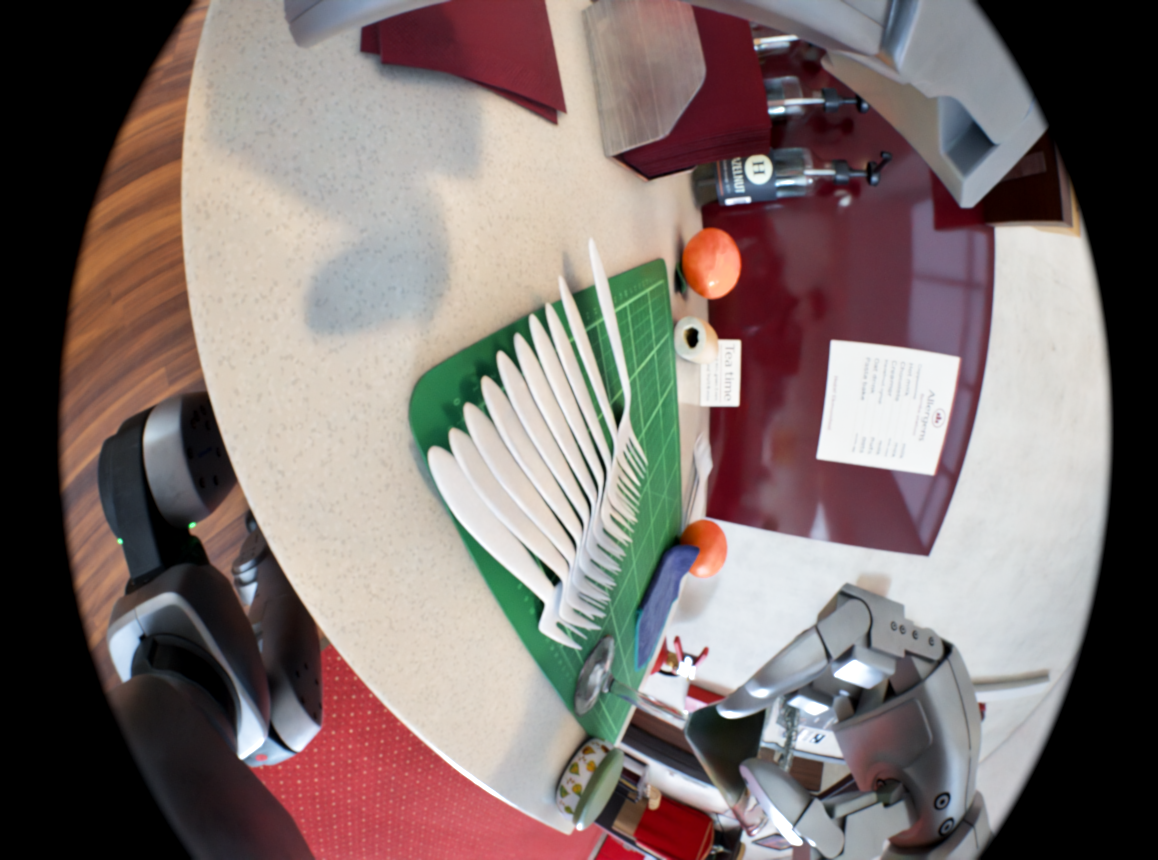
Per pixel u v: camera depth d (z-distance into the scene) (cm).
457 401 10.3
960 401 26.8
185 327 26.8
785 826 5.4
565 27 12.3
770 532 61.8
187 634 5.5
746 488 61.4
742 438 58.3
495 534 10.2
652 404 27.9
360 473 7.7
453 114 8.3
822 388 45.1
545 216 13.7
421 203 8.2
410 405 8.8
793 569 60.8
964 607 30.1
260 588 23.9
